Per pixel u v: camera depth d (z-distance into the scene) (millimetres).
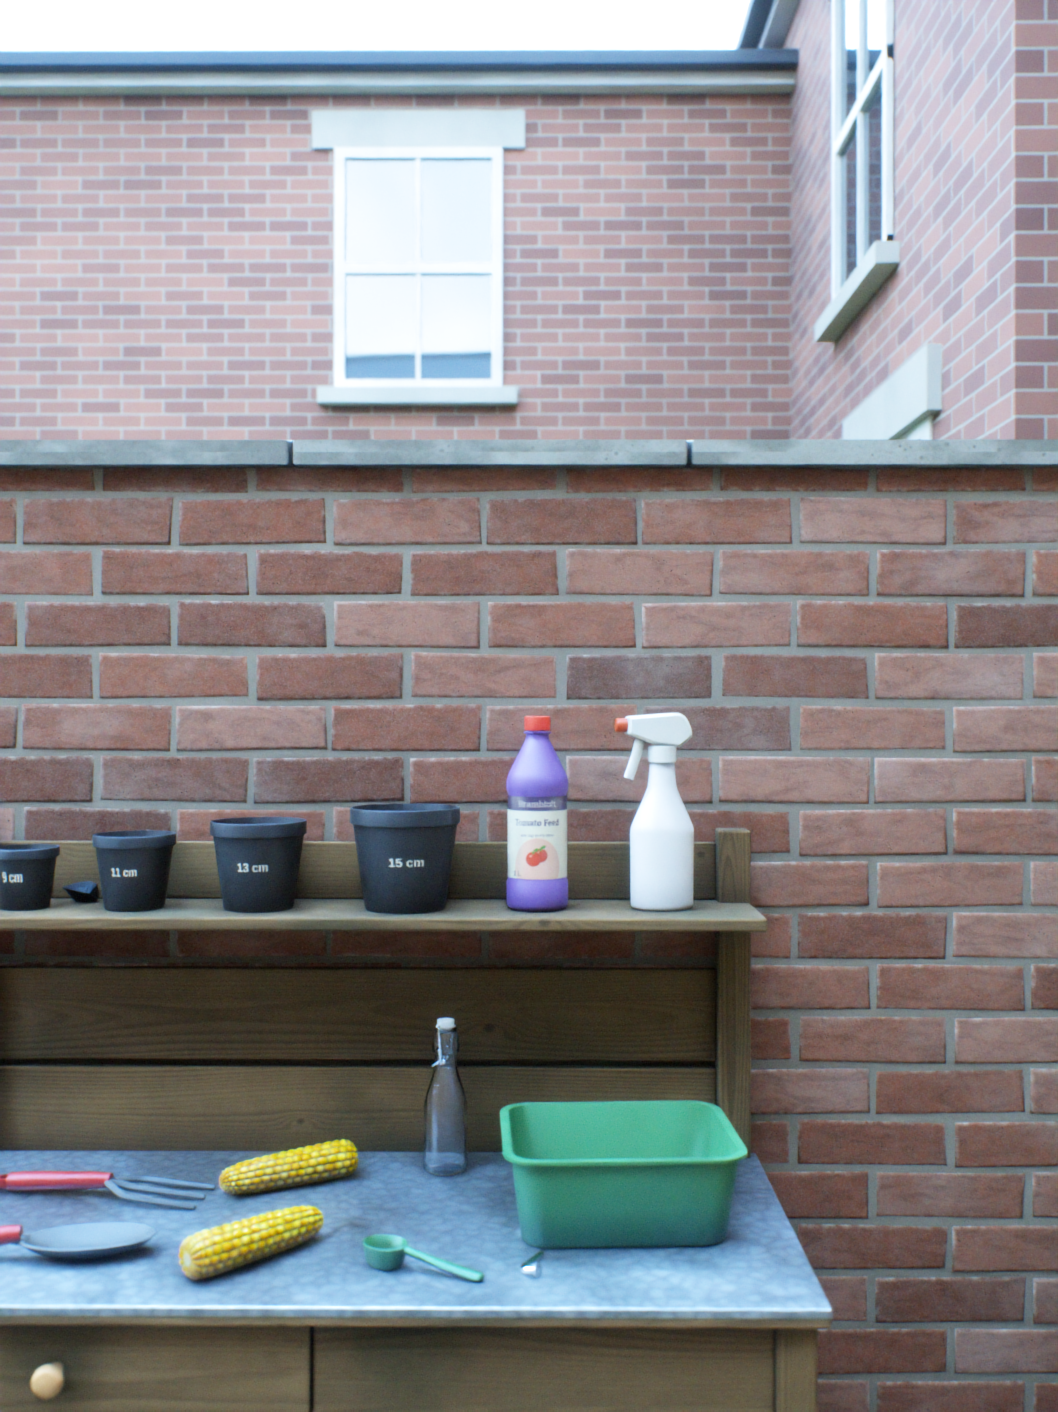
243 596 1963
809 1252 1951
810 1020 1953
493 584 1958
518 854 1811
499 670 1958
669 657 1956
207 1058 1924
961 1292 1950
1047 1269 1948
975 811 1951
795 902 1952
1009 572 1951
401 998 1921
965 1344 1950
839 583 1954
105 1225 1592
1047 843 1950
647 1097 1918
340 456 1933
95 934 1961
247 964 1960
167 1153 1913
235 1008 1923
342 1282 1483
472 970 1921
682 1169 1565
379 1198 1738
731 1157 1567
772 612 1955
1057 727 1950
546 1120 1773
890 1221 1953
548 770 1810
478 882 1927
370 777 1957
